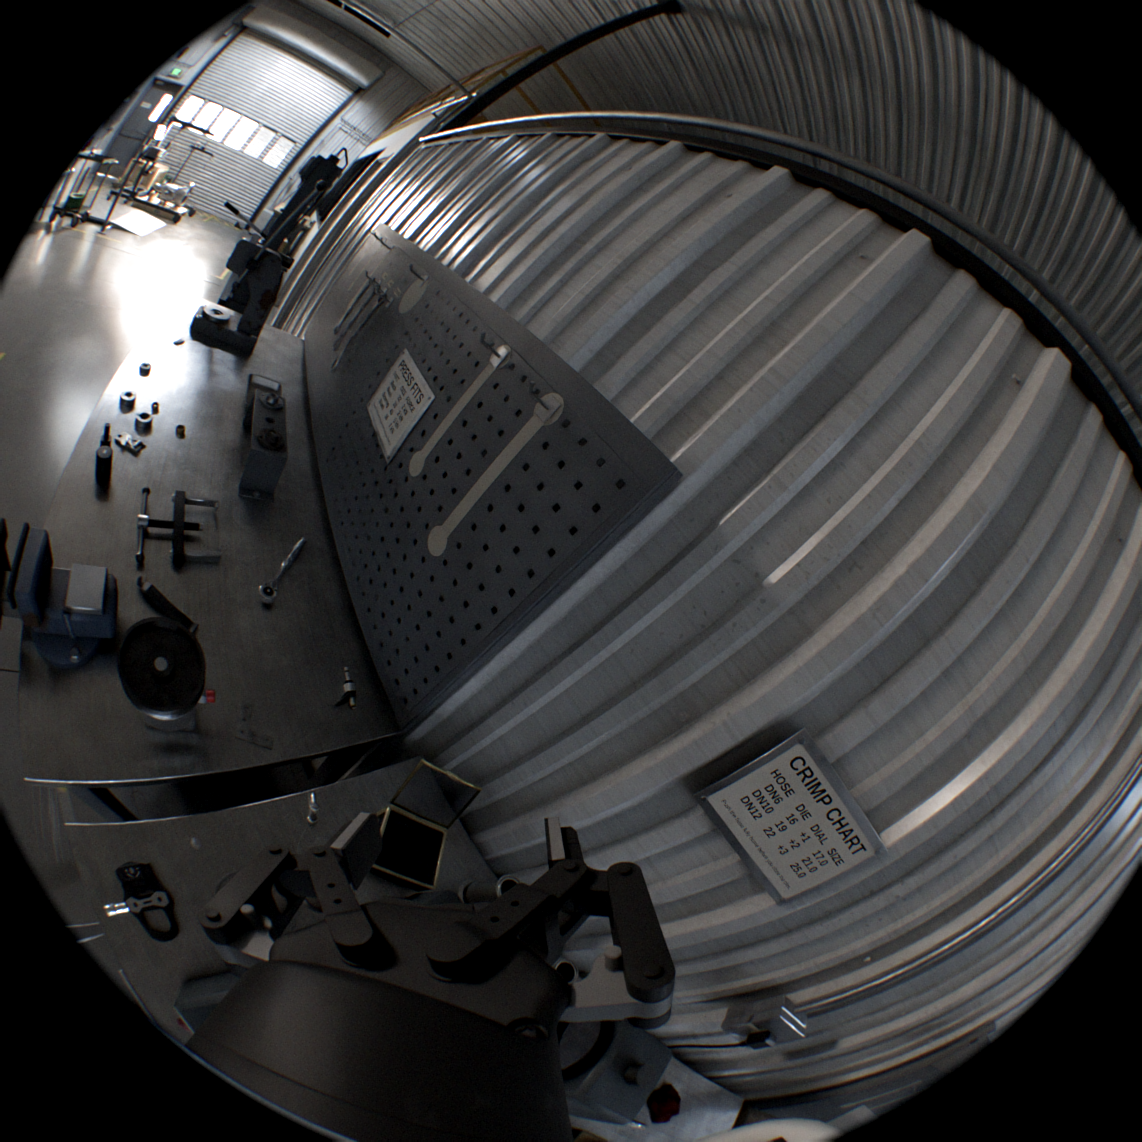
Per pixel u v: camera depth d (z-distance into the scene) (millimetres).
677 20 786
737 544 397
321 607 614
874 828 271
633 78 1766
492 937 61
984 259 1056
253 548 554
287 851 82
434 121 1698
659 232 478
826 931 252
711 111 1769
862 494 331
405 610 569
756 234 403
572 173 607
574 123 3100
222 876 186
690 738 383
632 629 443
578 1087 90
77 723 124
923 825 227
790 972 252
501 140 814
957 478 276
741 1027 206
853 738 304
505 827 498
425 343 639
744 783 339
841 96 815
